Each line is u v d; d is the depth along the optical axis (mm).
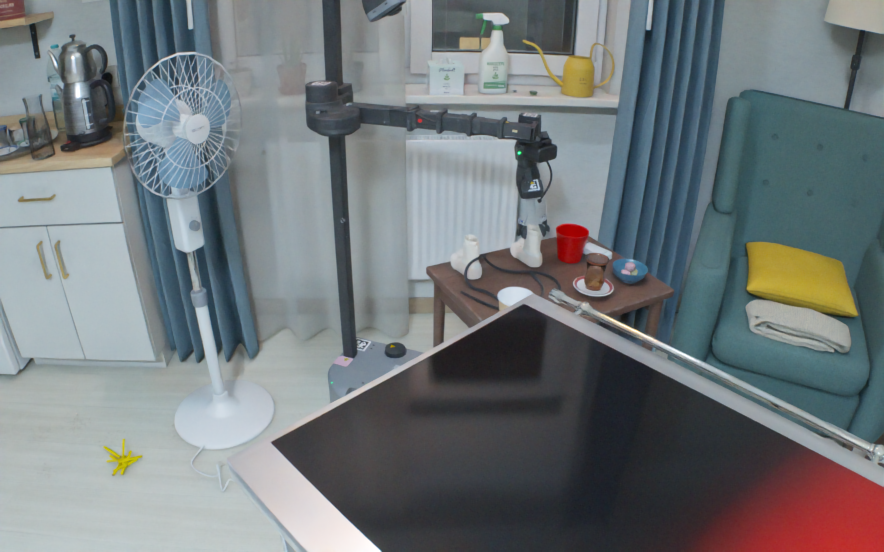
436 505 688
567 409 833
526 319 1029
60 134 2040
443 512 679
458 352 947
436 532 654
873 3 1763
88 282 1988
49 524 1576
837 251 2038
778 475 710
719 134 2290
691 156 1935
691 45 1757
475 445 774
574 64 2093
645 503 684
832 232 2030
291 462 741
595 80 2261
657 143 1965
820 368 1605
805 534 626
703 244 1841
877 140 1867
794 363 1639
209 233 2055
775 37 2100
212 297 2254
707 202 2432
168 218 1974
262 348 2385
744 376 1750
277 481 713
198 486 1758
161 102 1518
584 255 1831
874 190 1917
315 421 808
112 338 2102
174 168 1567
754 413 815
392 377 892
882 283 1685
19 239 1895
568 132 2277
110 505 1663
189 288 2162
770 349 1664
